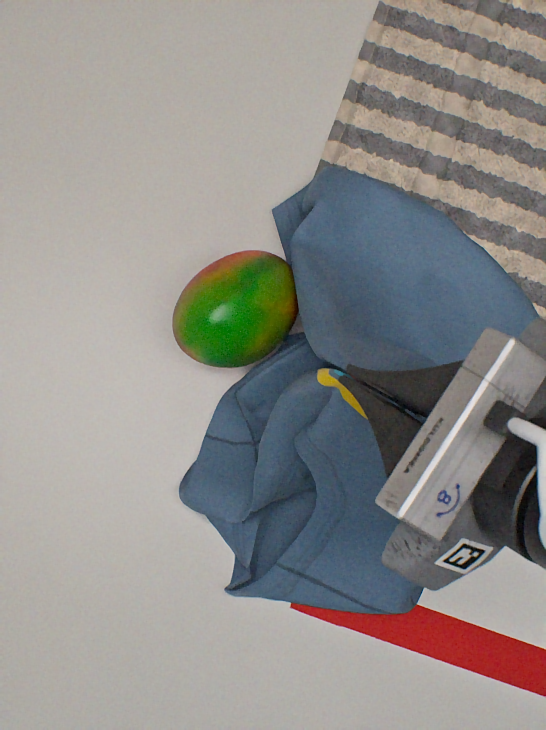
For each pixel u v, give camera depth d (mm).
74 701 925
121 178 951
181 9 960
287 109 955
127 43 958
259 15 960
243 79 957
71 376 941
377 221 932
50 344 943
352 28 960
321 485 882
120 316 944
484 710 926
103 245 948
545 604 931
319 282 877
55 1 960
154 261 947
